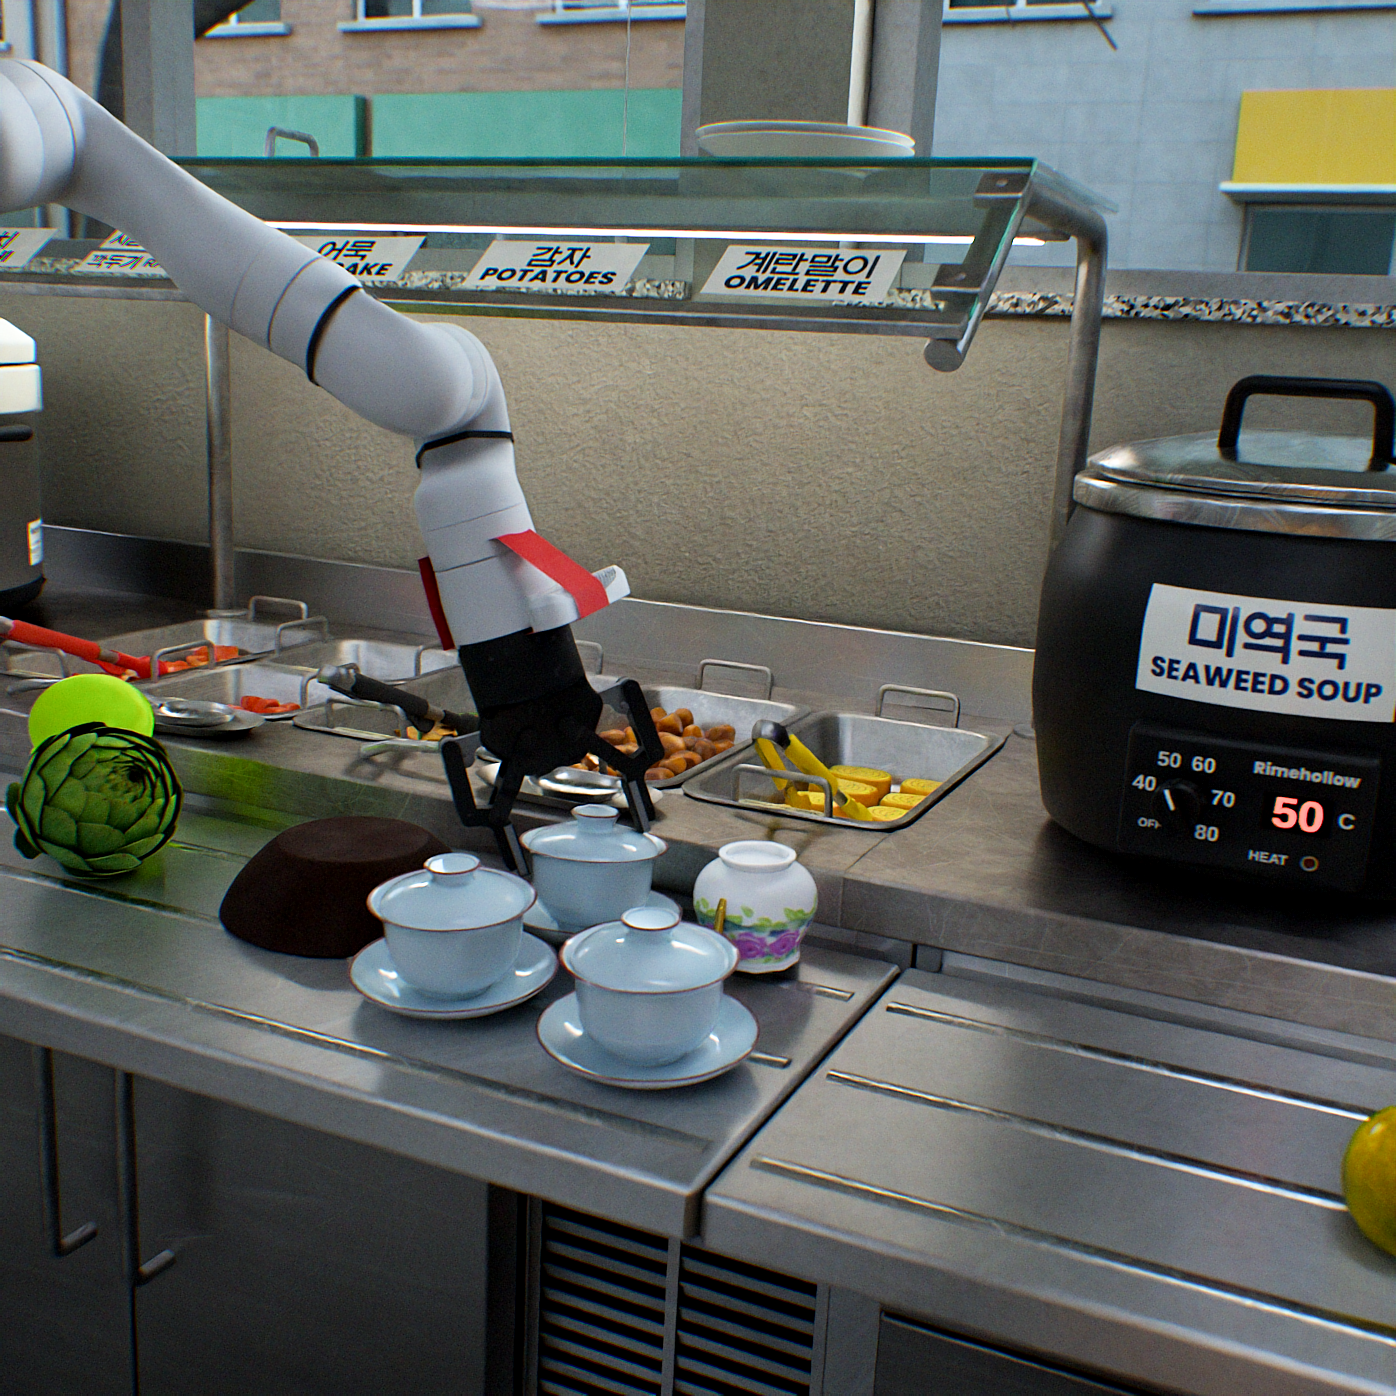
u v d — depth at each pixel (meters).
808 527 1.579
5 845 1.156
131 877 1.104
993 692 1.500
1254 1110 0.844
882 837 1.116
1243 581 0.945
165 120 1.906
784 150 1.200
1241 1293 0.671
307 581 1.819
